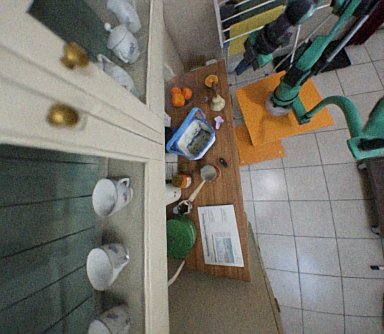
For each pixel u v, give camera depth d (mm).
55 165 272
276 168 1222
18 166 218
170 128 652
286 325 990
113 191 302
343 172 1015
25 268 207
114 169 338
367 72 1028
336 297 899
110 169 344
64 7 304
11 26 87
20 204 231
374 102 985
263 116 637
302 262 1030
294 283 1026
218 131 600
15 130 90
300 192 1117
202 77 681
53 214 259
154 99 290
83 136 138
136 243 275
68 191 290
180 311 397
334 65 1137
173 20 1003
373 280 826
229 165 557
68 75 128
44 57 109
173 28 1064
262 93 655
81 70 141
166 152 697
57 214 265
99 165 366
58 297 242
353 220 942
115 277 226
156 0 352
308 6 163
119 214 307
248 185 1296
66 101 125
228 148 570
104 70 249
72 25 324
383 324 734
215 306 407
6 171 203
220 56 1361
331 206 1014
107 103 173
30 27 99
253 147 1320
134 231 282
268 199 1208
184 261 568
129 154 203
